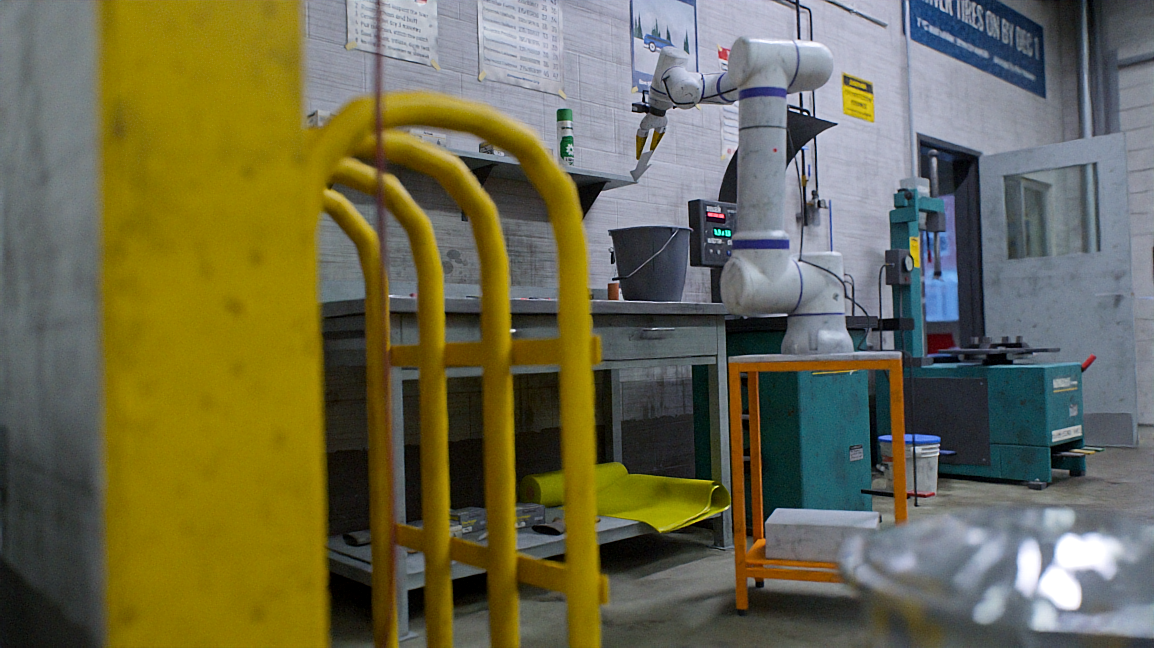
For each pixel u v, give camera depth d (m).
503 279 1.672
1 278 1.438
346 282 2.875
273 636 0.986
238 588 0.962
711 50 4.249
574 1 3.650
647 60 3.935
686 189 4.088
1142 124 6.909
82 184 1.014
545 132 3.518
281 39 1.017
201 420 0.941
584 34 3.682
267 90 1.003
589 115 3.685
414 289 3.047
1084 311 5.759
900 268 4.840
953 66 6.022
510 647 1.654
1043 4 7.181
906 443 4.045
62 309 1.098
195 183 0.946
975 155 6.205
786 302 2.372
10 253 1.373
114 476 0.900
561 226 1.487
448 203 3.193
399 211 1.802
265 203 0.997
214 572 0.945
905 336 4.960
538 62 3.501
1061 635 0.774
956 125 6.022
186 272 0.936
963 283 6.356
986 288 6.183
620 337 2.851
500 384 1.662
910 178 5.401
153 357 0.911
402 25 3.085
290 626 1.000
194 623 0.929
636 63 3.885
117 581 0.895
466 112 1.344
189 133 0.943
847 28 5.104
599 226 3.702
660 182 3.969
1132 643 0.755
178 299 0.930
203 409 0.943
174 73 0.935
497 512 1.656
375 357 2.009
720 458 3.179
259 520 0.980
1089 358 4.748
